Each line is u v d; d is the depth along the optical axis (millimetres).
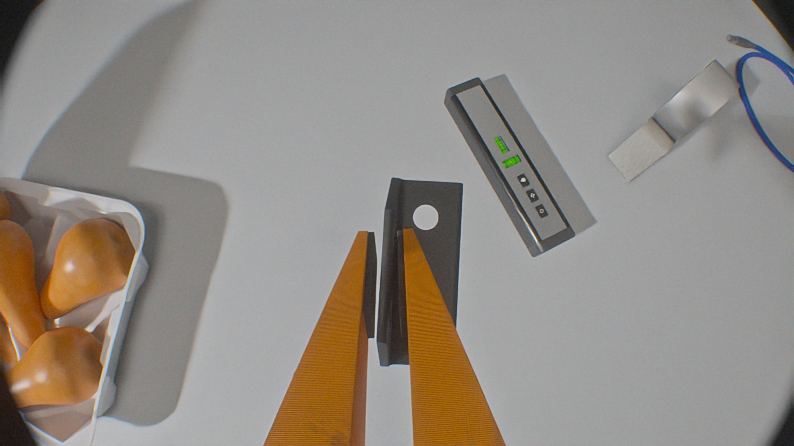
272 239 352
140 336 322
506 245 360
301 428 67
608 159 390
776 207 386
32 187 310
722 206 382
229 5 427
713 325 346
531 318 342
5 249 251
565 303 347
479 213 368
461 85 378
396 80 405
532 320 341
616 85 418
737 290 357
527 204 346
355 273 103
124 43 408
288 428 67
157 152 371
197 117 384
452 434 65
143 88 392
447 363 78
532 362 331
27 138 371
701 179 390
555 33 434
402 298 98
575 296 349
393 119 392
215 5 427
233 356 322
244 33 416
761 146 408
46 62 400
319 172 372
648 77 424
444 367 77
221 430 304
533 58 422
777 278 362
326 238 354
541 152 389
